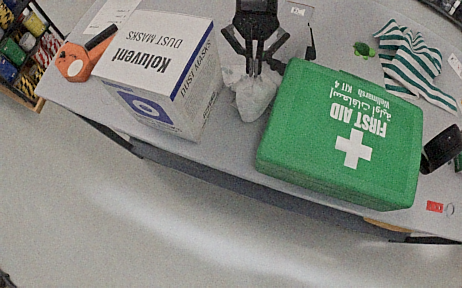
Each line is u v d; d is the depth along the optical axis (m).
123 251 1.235
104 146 1.435
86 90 0.569
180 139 0.510
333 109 0.392
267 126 0.392
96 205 1.324
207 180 1.161
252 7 0.327
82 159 1.419
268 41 0.558
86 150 1.436
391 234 1.008
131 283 1.173
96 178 1.376
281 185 0.470
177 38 0.340
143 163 1.387
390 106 0.388
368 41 0.564
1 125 1.581
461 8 1.357
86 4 1.925
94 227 1.283
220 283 1.162
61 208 1.326
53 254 1.228
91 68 0.576
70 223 1.294
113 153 1.417
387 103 0.390
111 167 1.391
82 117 0.810
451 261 1.023
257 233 1.235
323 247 1.184
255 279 1.158
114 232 1.271
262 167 0.423
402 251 1.117
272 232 1.232
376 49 0.555
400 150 0.362
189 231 1.258
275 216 1.256
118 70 0.330
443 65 0.534
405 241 0.976
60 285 1.158
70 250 1.238
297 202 1.103
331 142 0.376
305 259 1.172
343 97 0.398
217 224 1.263
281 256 1.188
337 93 0.401
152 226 1.275
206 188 1.324
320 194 0.459
